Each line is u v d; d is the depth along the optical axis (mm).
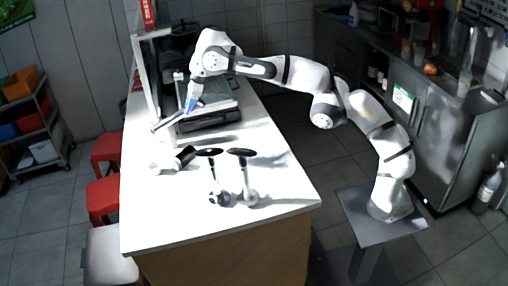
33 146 2394
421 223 1244
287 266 1409
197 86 1168
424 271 1711
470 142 1545
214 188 1123
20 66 2310
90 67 2619
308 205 1138
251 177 1265
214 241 1132
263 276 1401
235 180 1257
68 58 2481
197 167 1329
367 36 2281
